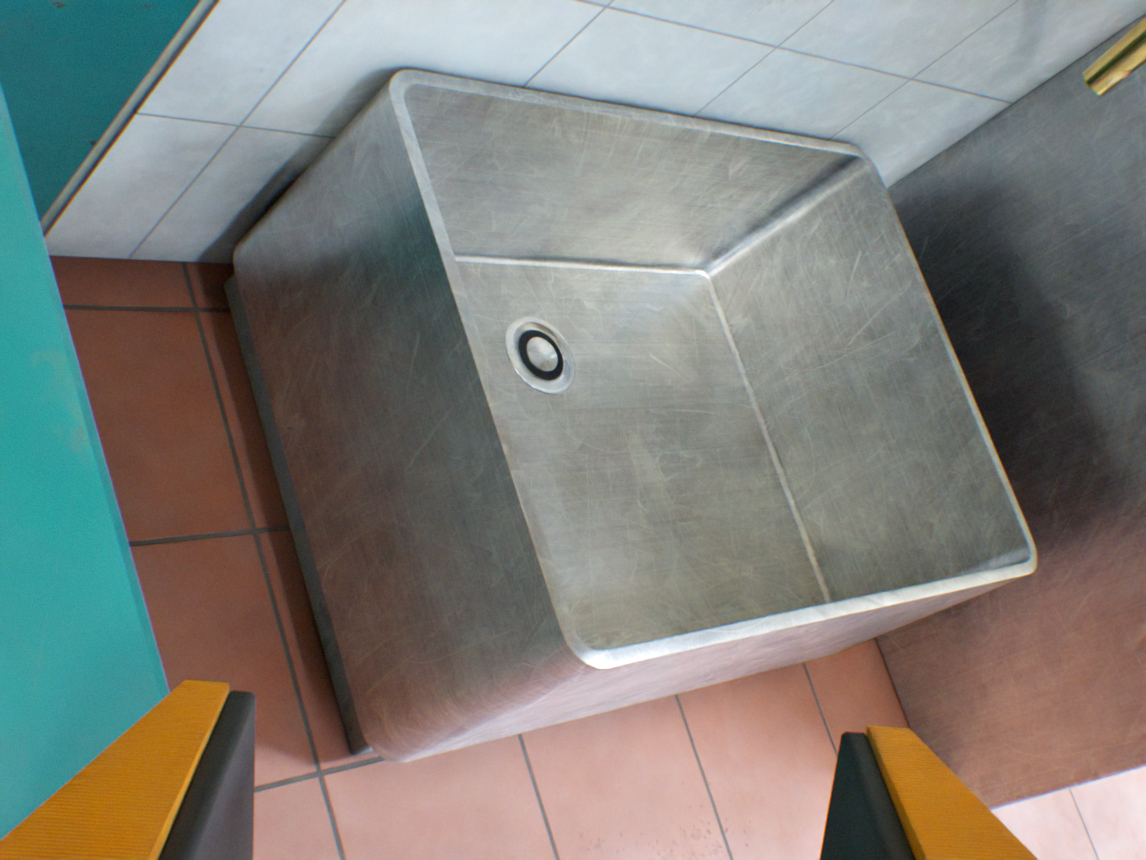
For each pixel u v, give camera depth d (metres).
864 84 1.300
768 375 1.518
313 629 1.136
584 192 1.288
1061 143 1.414
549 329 1.368
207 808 0.091
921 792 0.100
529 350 1.335
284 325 1.114
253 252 1.142
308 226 1.083
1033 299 1.443
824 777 1.451
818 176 1.427
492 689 0.956
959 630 1.521
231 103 1.004
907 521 1.401
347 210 1.046
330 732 1.107
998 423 1.477
